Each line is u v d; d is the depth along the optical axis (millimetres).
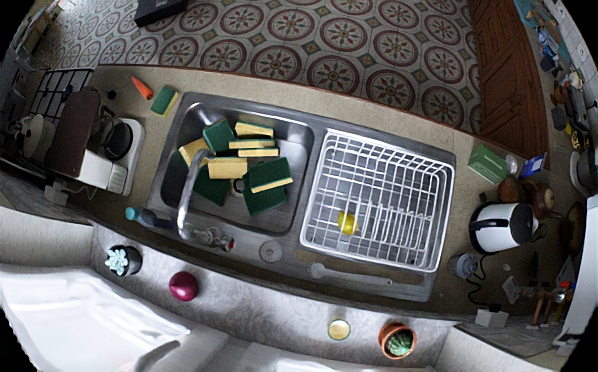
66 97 1020
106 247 693
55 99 1055
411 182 902
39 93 1081
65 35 2275
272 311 657
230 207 1073
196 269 679
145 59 2061
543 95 952
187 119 985
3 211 306
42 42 2351
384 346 573
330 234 882
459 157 907
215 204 1055
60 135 637
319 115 943
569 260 787
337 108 948
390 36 2020
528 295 599
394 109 944
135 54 2081
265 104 954
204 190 1059
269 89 967
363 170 913
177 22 2120
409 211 885
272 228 1055
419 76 1950
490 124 1609
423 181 901
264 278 860
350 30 2034
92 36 2193
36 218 444
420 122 933
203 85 981
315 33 2036
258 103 955
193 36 2076
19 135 862
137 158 922
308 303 658
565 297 402
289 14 2079
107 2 2301
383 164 915
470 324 634
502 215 703
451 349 571
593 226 330
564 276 776
